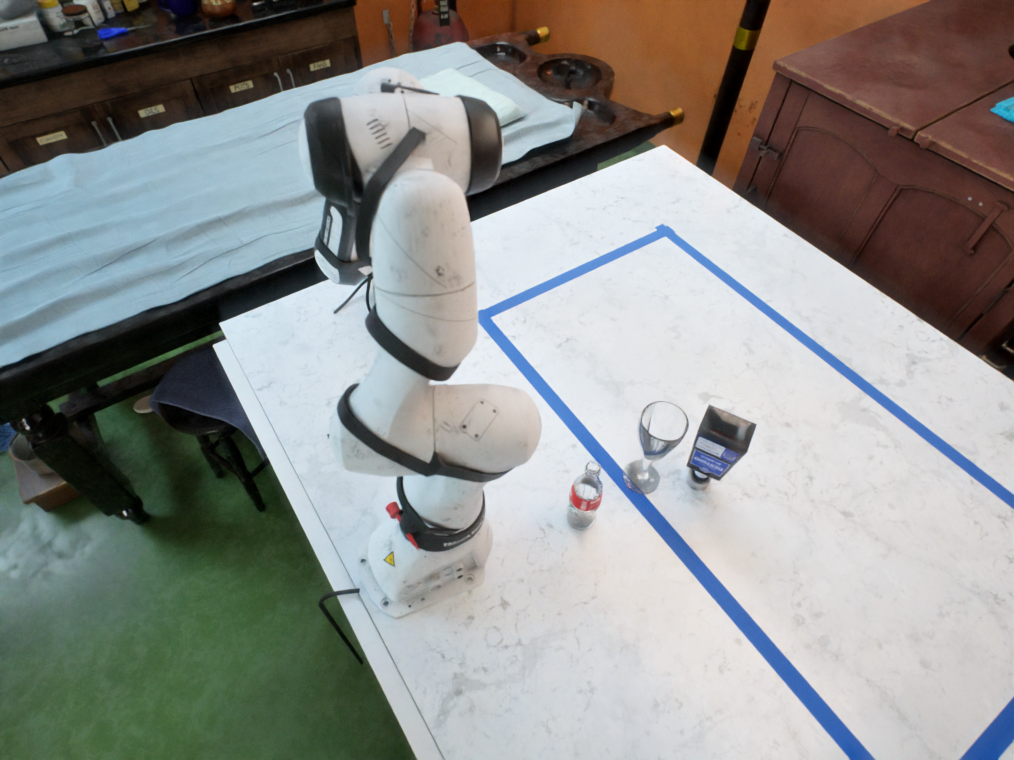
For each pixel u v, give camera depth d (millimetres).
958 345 1287
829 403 1186
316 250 987
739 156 2820
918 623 930
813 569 979
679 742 826
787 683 874
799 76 1386
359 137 595
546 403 1172
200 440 1864
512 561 977
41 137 2384
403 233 575
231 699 1649
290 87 2809
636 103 3205
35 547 1900
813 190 1512
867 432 1145
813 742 829
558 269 1409
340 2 2665
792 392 1200
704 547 998
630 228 1507
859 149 1368
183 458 2105
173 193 1678
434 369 635
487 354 1245
